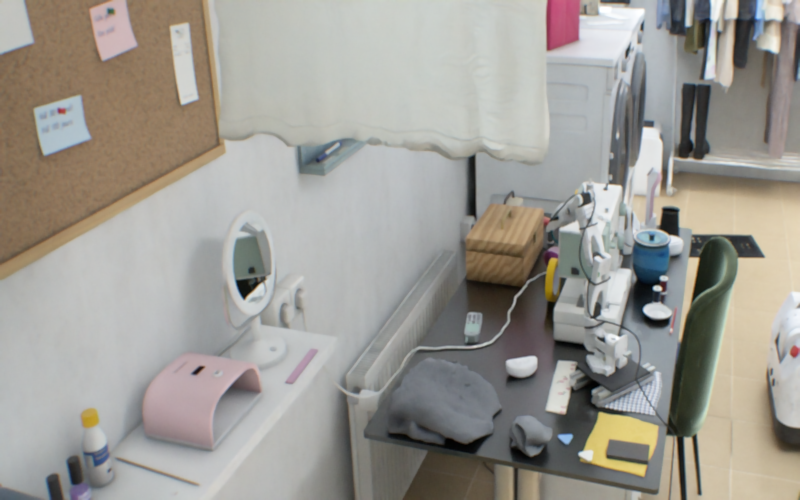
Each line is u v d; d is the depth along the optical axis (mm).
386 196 2651
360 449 2469
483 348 2377
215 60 1689
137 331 1528
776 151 5489
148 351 1564
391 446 2635
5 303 1232
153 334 1574
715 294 2367
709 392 2568
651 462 1922
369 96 1136
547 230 2247
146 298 1545
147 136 1490
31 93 1230
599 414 2086
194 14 1590
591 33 3613
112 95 1395
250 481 1976
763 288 4545
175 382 1515
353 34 1113
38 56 1236
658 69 6054
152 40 1480
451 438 2006
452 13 1059
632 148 3928
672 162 5755
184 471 1433
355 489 2473
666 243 2666
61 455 1370
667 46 5982
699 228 5291
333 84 1143
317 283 2228
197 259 1690
